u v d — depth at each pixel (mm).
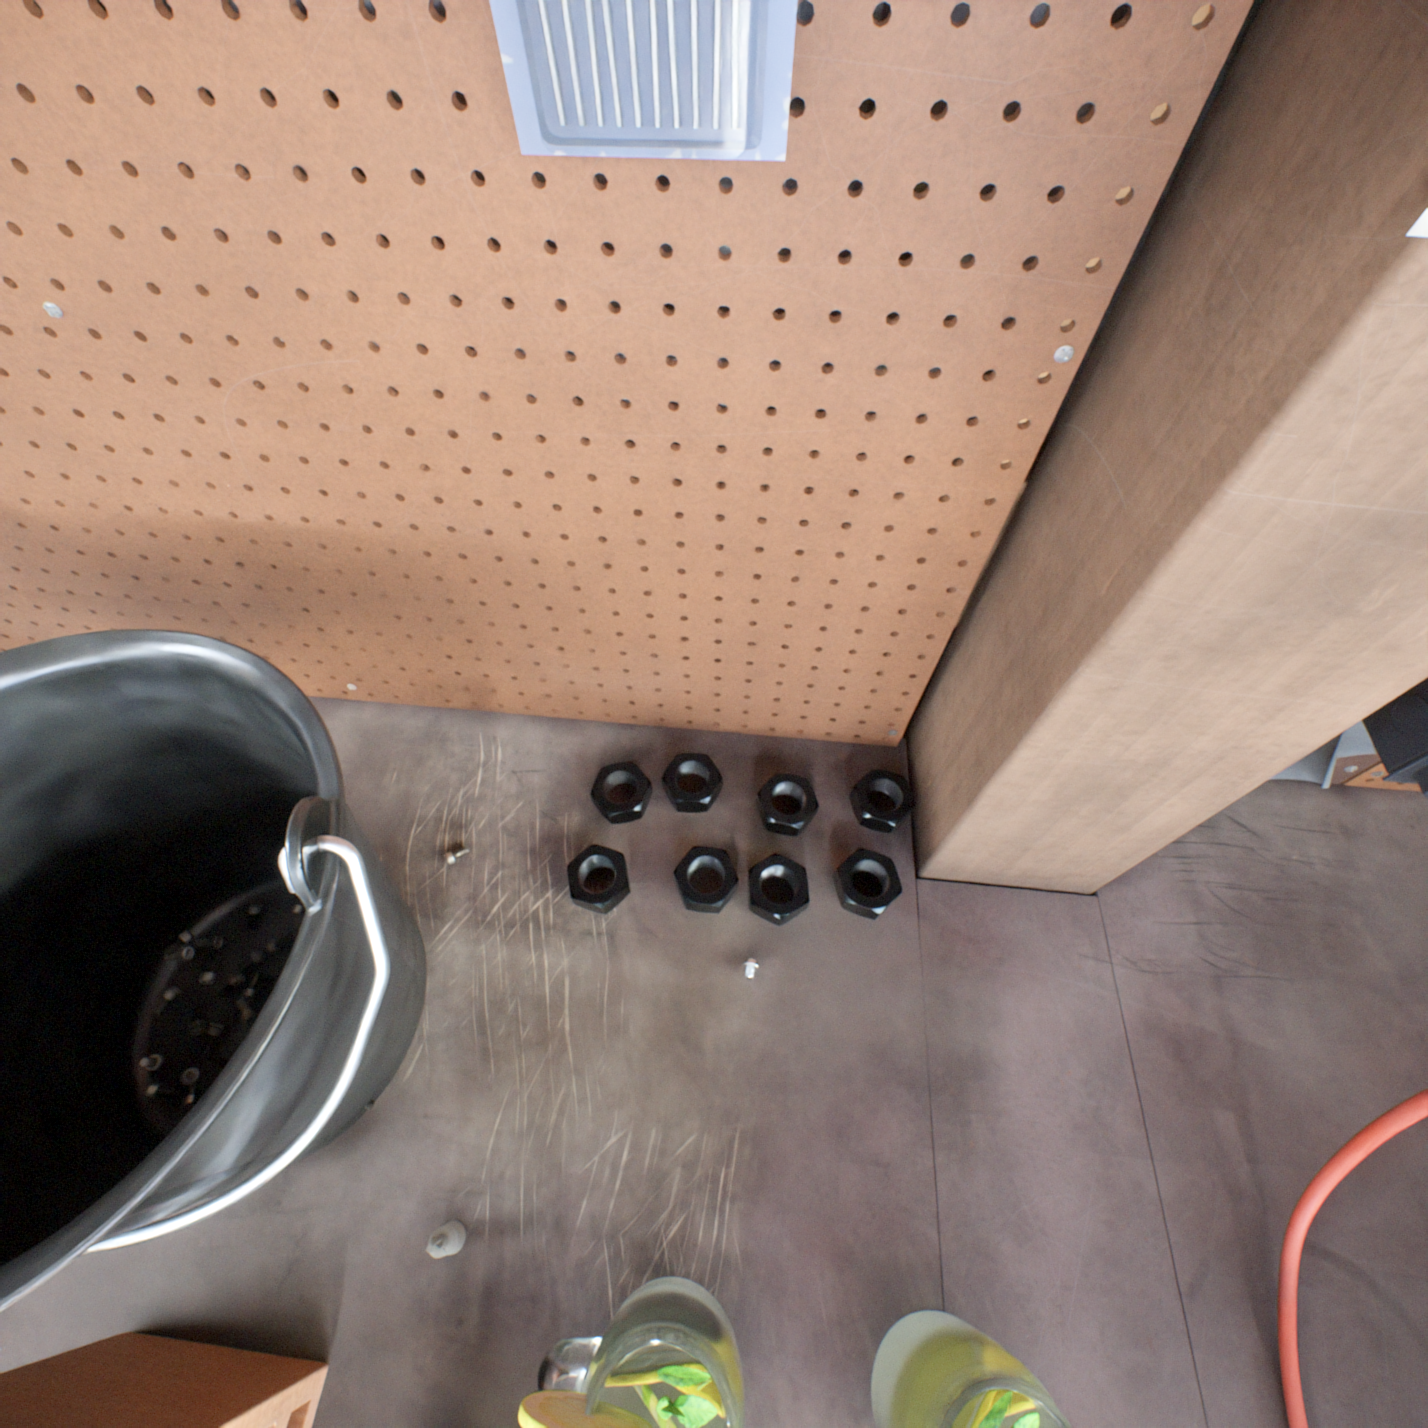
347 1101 432
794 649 530
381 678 635
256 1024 280
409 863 585
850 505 407
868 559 442
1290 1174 459
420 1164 471
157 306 348
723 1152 471
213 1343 424
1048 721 359
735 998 523
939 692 552
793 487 400
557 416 377
